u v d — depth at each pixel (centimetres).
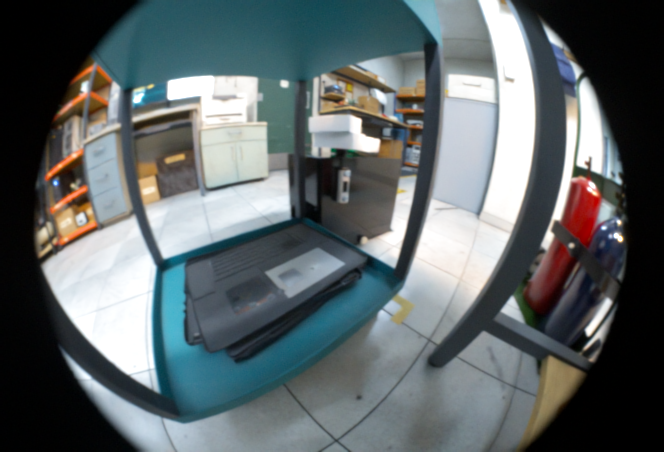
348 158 50.1
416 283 50.3
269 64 25.0
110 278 32.7
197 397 11.3
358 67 241.2
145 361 17.2
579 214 14.4
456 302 41.6
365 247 68.7
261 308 23.5
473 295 43.0
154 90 78.5
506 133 68.4
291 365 19.3
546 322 19.6
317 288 28.1
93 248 42.4
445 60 232.5
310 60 24.9
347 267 33.3
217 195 128.4
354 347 32.5
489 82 66.7
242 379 16.0
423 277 52.7
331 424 17.4
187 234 70.6
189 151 130.2
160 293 25.3
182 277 31.3
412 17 9.1
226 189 144.9
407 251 28.8
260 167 161.1
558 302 17.8
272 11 9.3
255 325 20.7
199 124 141.9
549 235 57.9
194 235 70.3
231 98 116.7
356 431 15.9
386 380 25.1
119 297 28.4
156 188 116.8
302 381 25.1
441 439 10.5
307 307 27.1
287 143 226.4
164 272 31.3
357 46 19.0
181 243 63.2
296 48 19.8
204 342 16.4
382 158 58.5
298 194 51.1
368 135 326.4
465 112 93.2
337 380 25.6
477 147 96.8
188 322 19.9
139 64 7.3
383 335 35.0
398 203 120.6
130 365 13.5
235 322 20.5
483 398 15.0
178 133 125.5
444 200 131.8
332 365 28.6
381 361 29.1
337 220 57.5
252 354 19.1
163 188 123.5
